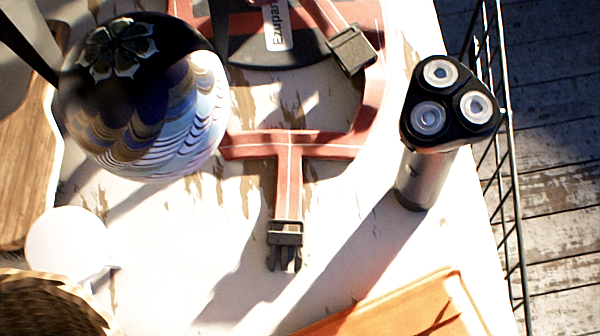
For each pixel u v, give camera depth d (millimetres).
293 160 670
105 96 317
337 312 648
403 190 638
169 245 654
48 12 694
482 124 514
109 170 346
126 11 697
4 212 621
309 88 688
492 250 664
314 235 661
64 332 561
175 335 639
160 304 644
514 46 1421
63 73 332
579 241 1349
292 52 692
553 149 1383
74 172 664
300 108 684
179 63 321
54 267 581
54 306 512
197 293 647
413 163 583
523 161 1376
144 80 316
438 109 510
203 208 662
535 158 1378
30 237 585
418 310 633
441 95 514
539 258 1340
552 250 1344
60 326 548
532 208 1358
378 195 670
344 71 685
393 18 706
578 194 1367
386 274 656
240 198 665
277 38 694
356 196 669
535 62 1416
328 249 659
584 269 1339
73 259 583
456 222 668
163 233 656
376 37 696
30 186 627
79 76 322
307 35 696
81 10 696
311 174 672
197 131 333
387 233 664
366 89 674
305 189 669
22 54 334
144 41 320
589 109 1402
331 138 673
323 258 657
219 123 344
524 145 1382
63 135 671
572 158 1381
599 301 1328
